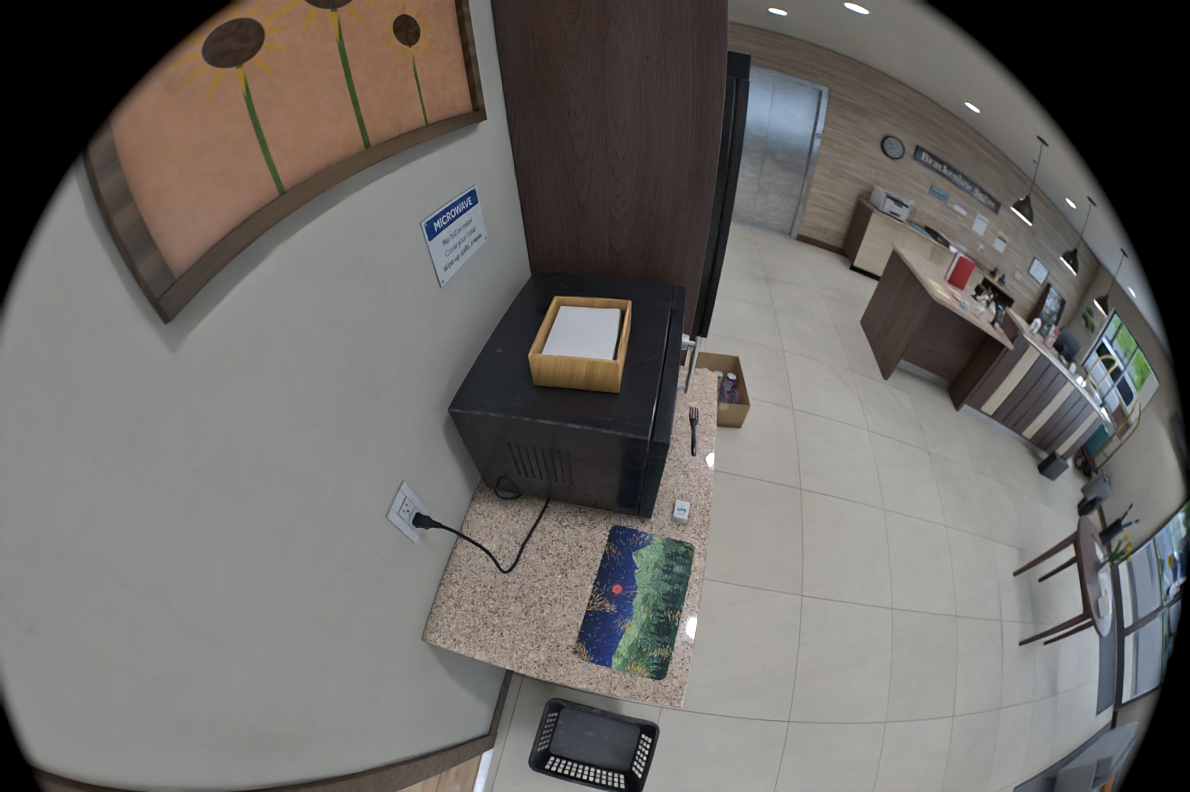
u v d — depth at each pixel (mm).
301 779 362
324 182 236
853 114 1649
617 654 697
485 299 719
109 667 113
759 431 2041
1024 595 1331
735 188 1342
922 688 1266
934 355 2034
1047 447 1684
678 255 763
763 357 2342
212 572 256
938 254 2274
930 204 2053
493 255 691
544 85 431
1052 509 1573
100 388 103
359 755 517
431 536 724
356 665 518
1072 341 938
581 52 350
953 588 1480
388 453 541
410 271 467
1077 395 1044
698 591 747
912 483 1823
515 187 671
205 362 210
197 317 184
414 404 581
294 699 374
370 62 173
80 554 98
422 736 768
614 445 611
